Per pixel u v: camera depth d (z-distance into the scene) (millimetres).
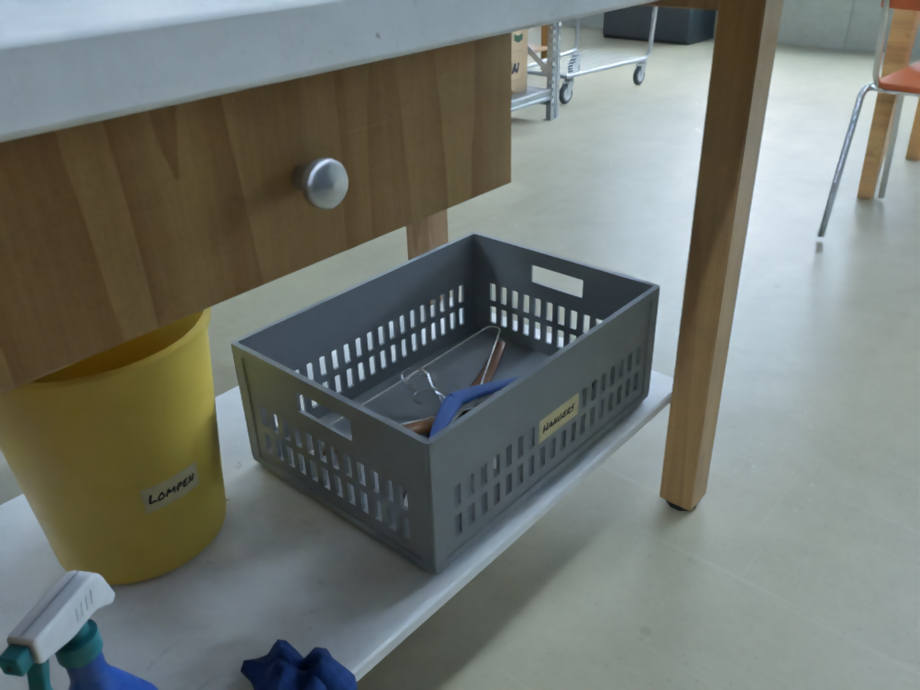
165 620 904
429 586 938
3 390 394
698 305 1176
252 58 411
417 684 1078
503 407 942
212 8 395
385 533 982
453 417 1161
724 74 1019
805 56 4917
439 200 598
